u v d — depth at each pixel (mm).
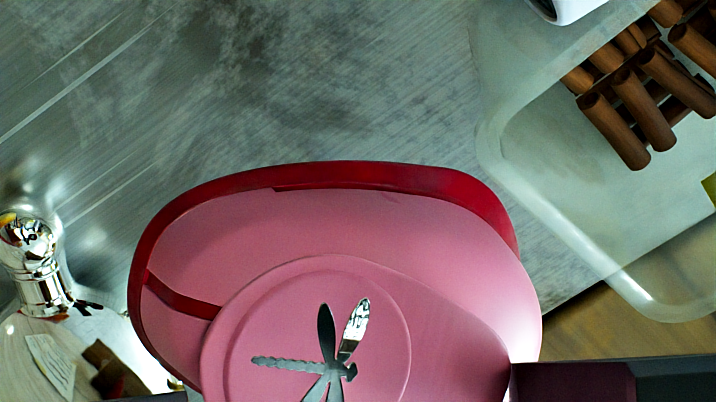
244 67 422
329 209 250
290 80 427
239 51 418
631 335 518
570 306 508
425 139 448
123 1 403
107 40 410
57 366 456
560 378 210
